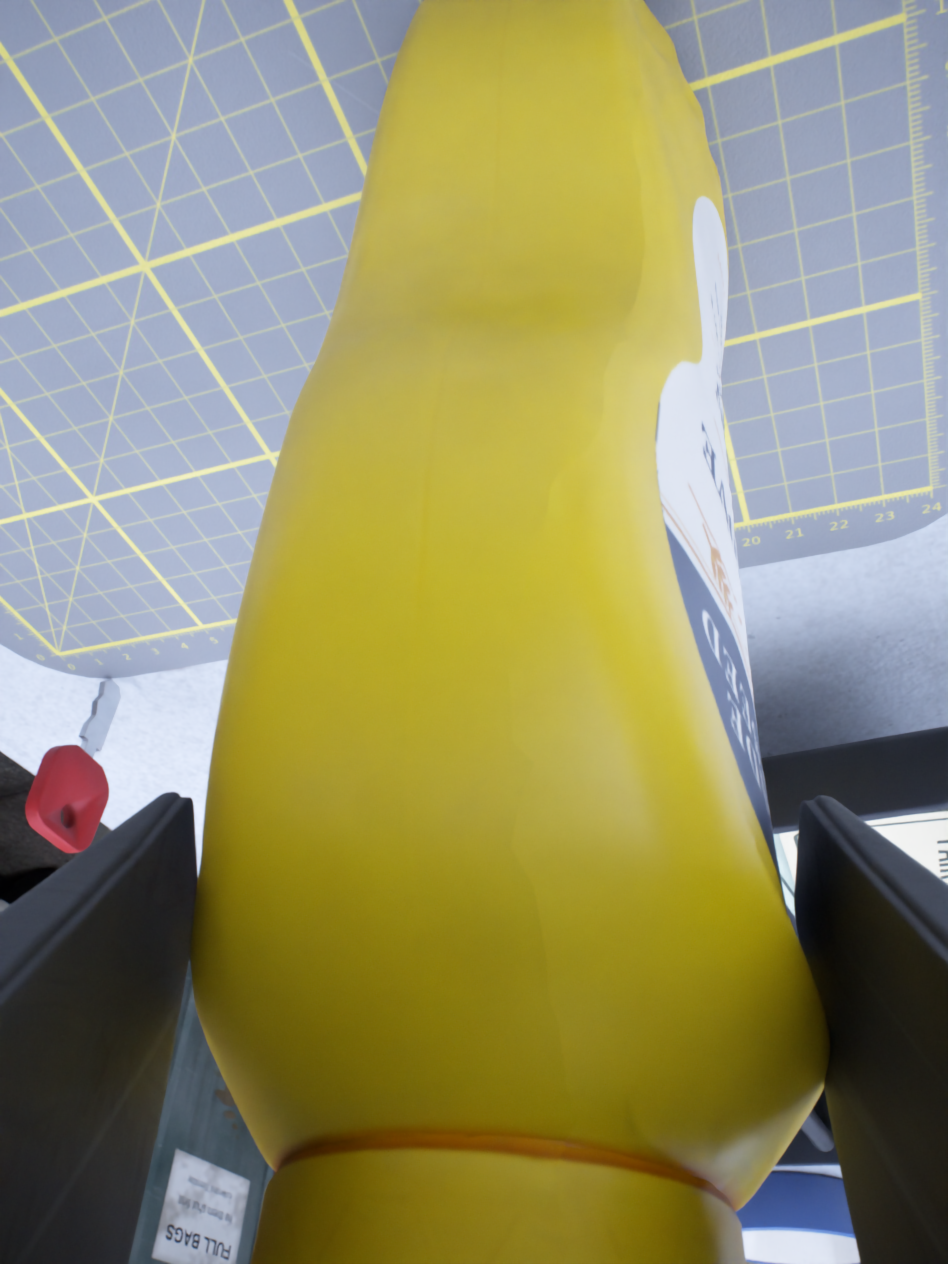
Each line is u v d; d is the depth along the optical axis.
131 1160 0.082
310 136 0.179
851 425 0.217
